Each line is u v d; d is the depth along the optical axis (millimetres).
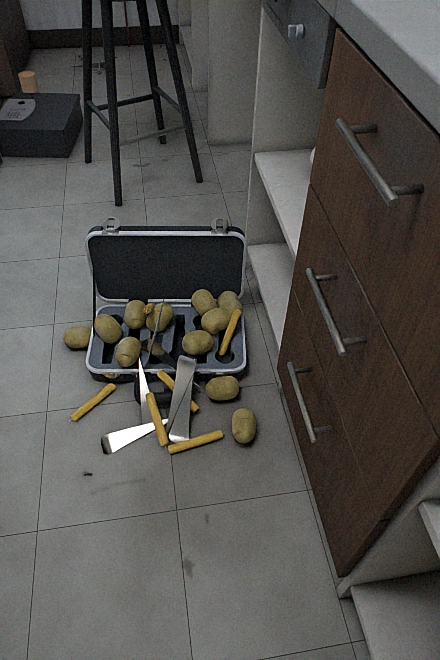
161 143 2176
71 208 1853
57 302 1529
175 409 1238
